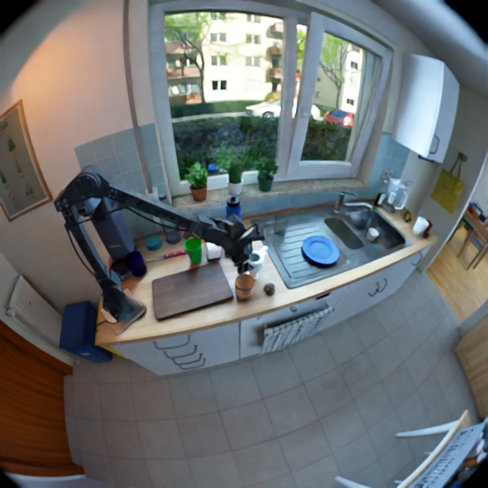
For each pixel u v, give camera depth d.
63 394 0.962
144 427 0.961
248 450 0.895
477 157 0.769
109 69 0.433
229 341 0.950
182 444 0.906
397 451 0.627
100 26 0.258
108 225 0.741
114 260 0.884
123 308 0.664
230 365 1.376
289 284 0.822
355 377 1.222
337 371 1.284
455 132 0.929
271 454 0.863
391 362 1.248
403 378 1.110
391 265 0.921
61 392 0.951
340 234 1.198
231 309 0.745
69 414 0.855
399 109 0.812
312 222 1.141
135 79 0.512
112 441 0.809
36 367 0.801
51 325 1.024
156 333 0.663
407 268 1.222
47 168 0.586
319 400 1.135
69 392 1.005
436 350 1.193
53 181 0.642
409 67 0.535
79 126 0.545
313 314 0.909
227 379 1.295
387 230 1.189
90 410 0.951
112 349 1.114
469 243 2.263
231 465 0.806
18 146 0.419
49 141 0.512
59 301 1.163
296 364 1.363
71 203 0.348
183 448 0.883
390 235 1.168
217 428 1.019
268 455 0.859
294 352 1.437
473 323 1.036
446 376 0.949
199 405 1.141
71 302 1.215
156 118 0.736
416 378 1.067
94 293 1.231
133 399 1.111
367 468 0.611
